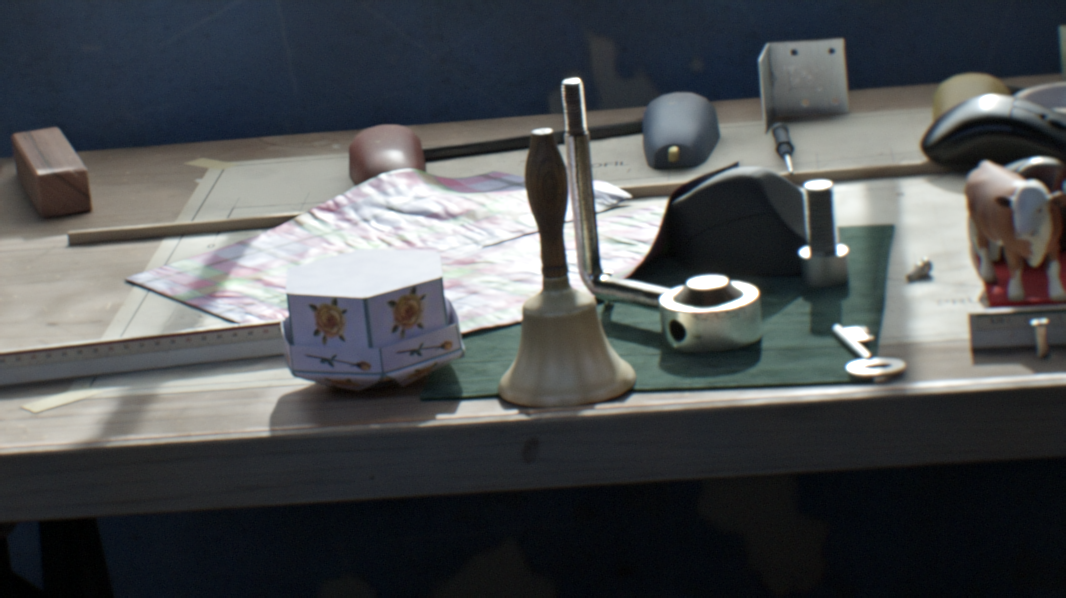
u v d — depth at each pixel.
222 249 2.235
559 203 1.811
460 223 2.232
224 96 2.652
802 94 2.445
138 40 2.649
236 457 1.783
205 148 2.563
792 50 2.586
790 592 2.700
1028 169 1.986
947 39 2.569
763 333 1.903
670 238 2.081
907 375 1.804
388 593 2.744
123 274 2.207
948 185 2.198
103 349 1.976
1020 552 2.668
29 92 2.672
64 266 2.246
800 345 1.872
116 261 2.244
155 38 2.647
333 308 1.845
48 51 2.661
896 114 2.417
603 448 1.756
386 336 1.843
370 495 1.780
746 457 1.748
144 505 1.797
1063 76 2.397
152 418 1.879
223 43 2.641
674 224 2.057
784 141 2.312
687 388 1.820
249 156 2.518
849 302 1.946
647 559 2.708
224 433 1.806
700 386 1.818
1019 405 1.722
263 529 2.743
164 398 1.915
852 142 2.347
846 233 2.099
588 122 2.505
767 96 2.417
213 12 2.636
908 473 2.662
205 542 2.753
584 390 1.809
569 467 1.762
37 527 2.768
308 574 2.749
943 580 2.682
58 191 2.385
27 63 2.666
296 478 1.782
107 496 1.798
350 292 1.845
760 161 2.321
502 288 2.052
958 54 2.571
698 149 2.327
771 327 1.913
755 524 2.689
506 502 2.711
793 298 1.967
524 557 2.721
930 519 2.670
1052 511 2.656
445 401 1.849
